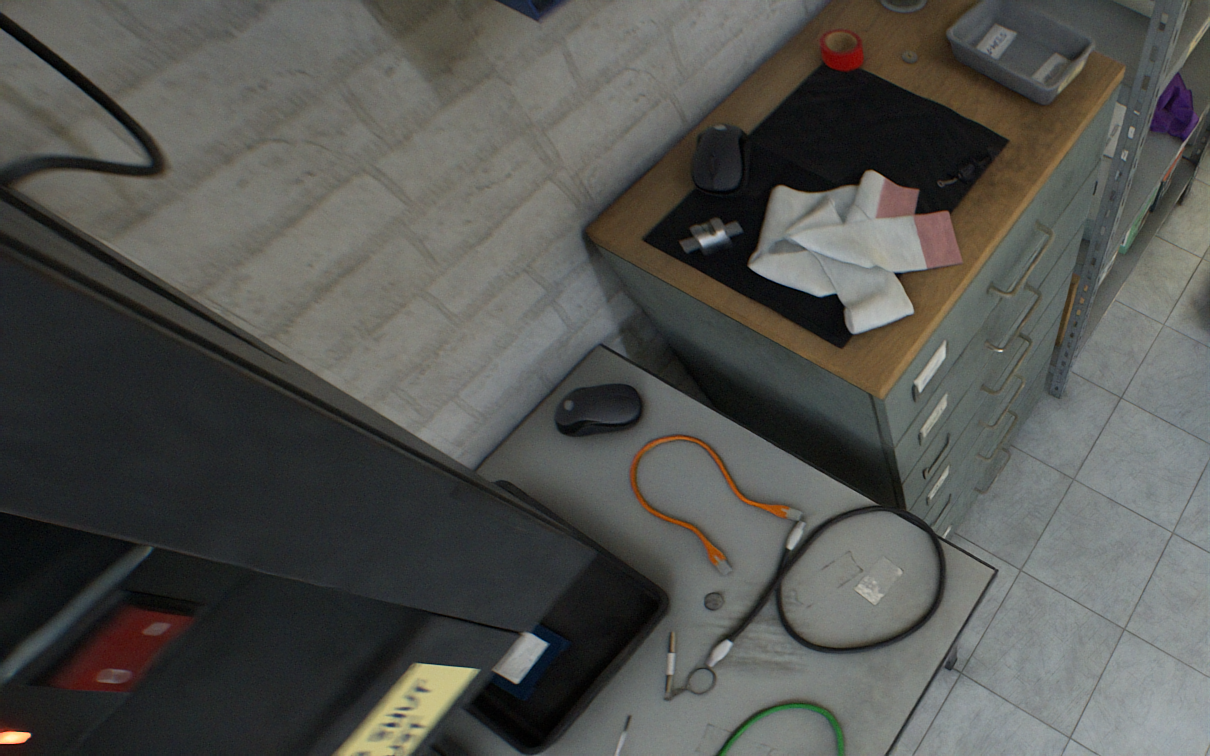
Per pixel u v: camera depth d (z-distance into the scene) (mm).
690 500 692
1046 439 1604
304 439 168
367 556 200
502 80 535
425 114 500
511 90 545
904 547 690
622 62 618
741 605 657
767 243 643
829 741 619
